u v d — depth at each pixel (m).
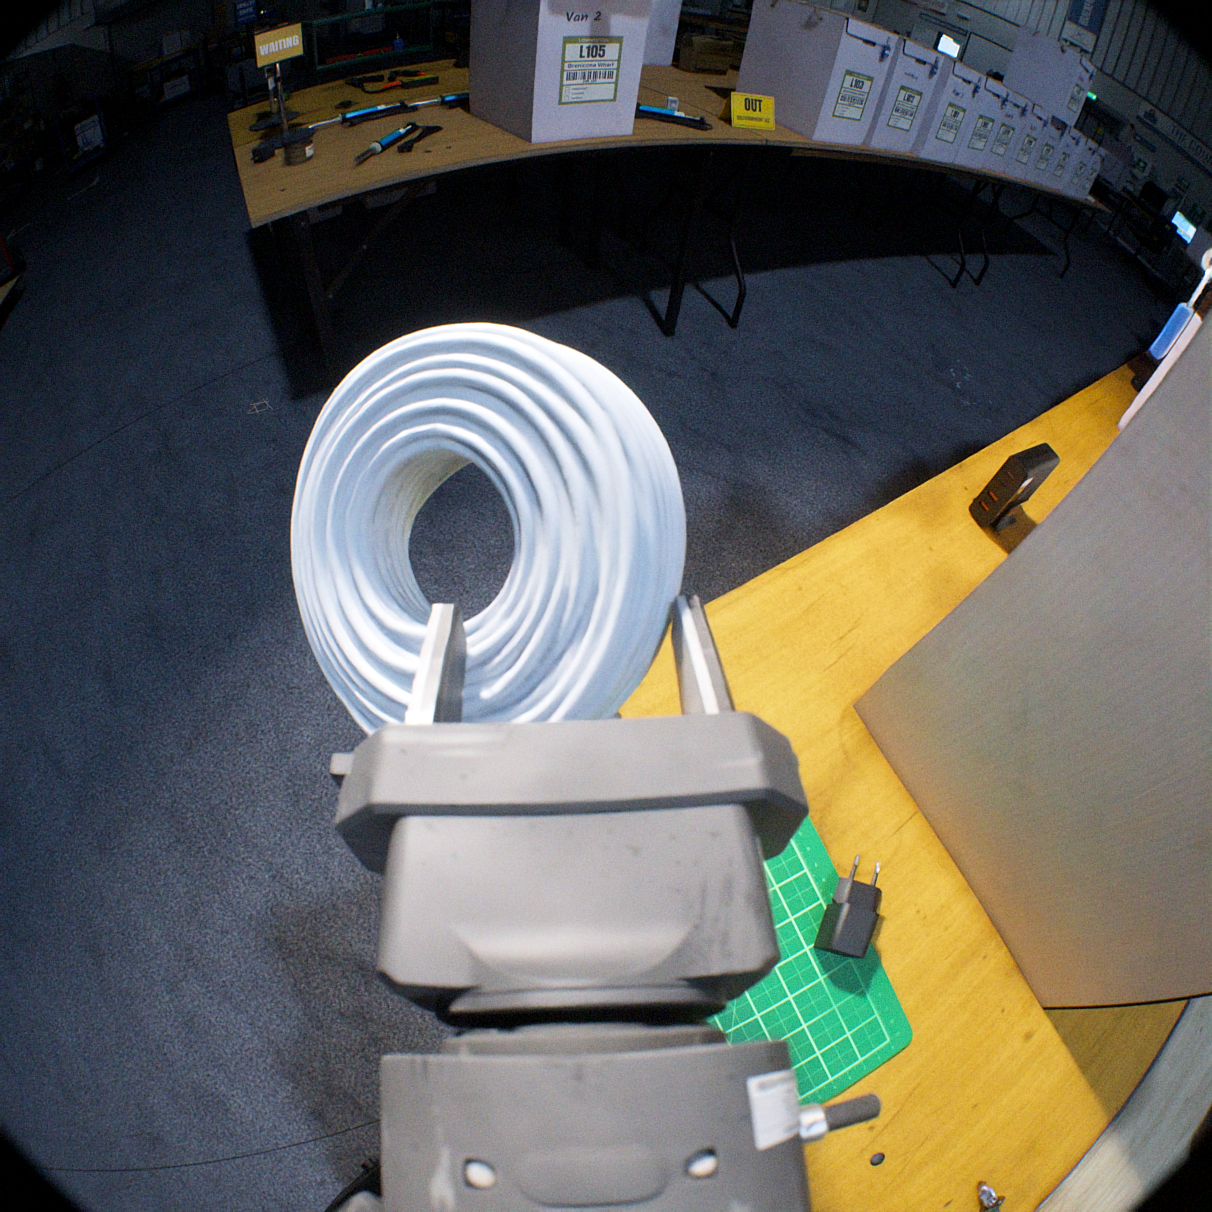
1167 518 0.171
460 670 0.192
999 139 1.527
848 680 0.452
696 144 1.143
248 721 1.075
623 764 0.134
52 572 1.168
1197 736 0.176
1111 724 0.227
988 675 0.301
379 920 0.926
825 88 1.107
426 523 1.354
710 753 0.136
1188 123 4.252
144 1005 0.731
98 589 1.166
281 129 1.096
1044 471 0.490
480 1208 0.055
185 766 1.004
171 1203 0.464
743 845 0.121
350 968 0.871
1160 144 5.312
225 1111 0.656
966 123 1.352
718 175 2.687
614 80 0.921
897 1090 0.289
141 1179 0.473
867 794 0.406
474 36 0.902
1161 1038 0.273
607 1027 0.090
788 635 0.467
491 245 2.028
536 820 0.126
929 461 1.656
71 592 1.150
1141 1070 0.259
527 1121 0.066
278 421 1.482
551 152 0.988
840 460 1.600
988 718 0.311
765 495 1.498
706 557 1.381
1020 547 0.253
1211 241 2.734
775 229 2.370
